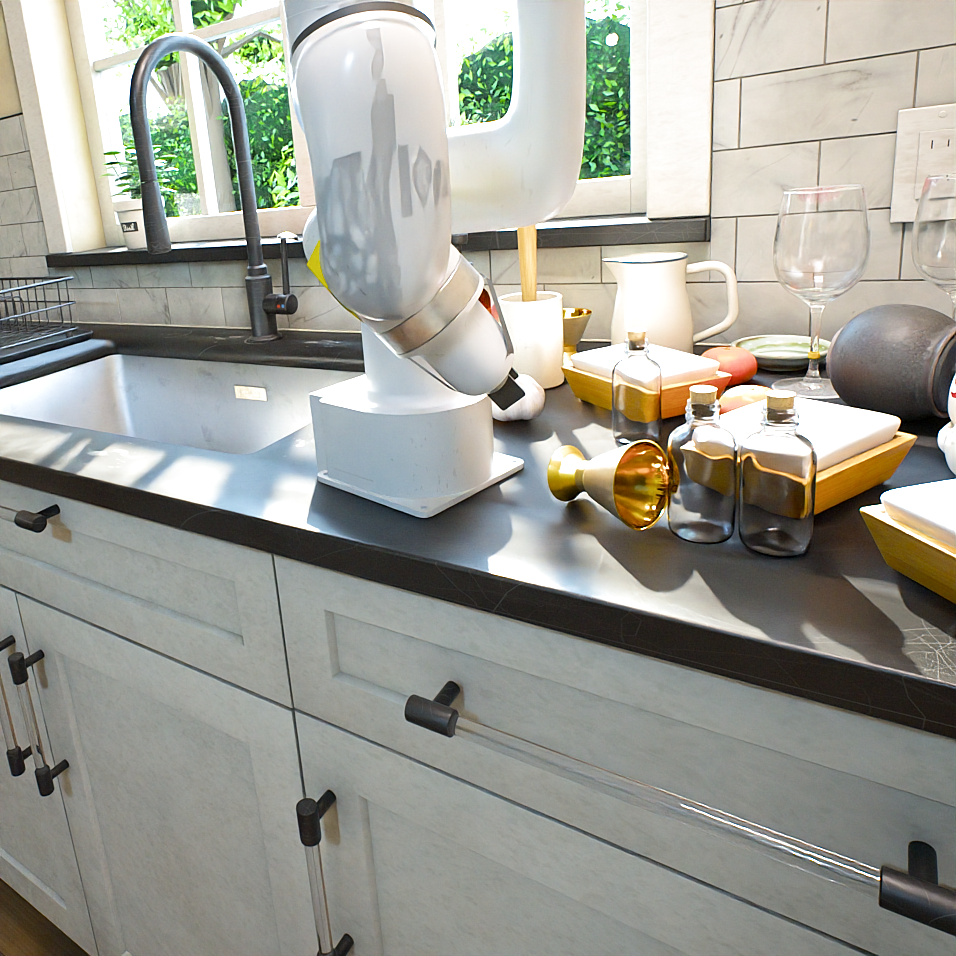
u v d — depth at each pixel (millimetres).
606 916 537
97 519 792
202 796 822
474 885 608
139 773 894
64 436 883
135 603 792
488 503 584
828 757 410
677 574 460
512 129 528
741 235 892
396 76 389
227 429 1341
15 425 953
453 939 639
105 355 1468
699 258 925
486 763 557
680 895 488
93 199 1723
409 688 594
